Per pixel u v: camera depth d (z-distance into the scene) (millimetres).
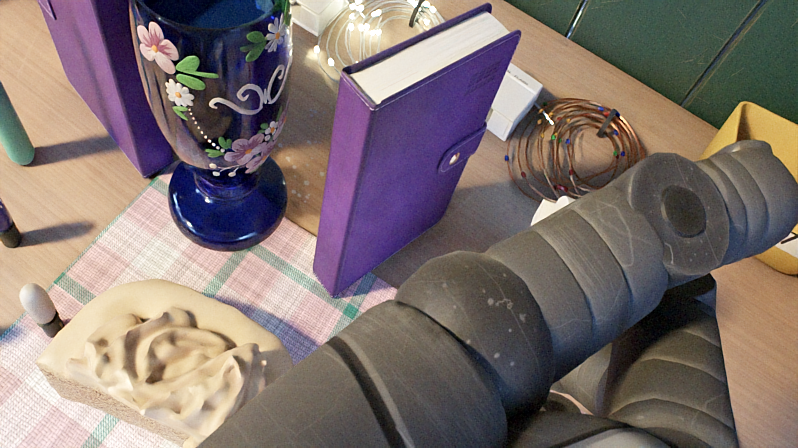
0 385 281
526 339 63
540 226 72
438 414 54
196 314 285
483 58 260
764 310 398
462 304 62
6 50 394
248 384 254
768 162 85
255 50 235
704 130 490
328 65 446
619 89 497
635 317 74
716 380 72
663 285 74
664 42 478
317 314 331
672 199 76
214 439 56
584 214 74
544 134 432
